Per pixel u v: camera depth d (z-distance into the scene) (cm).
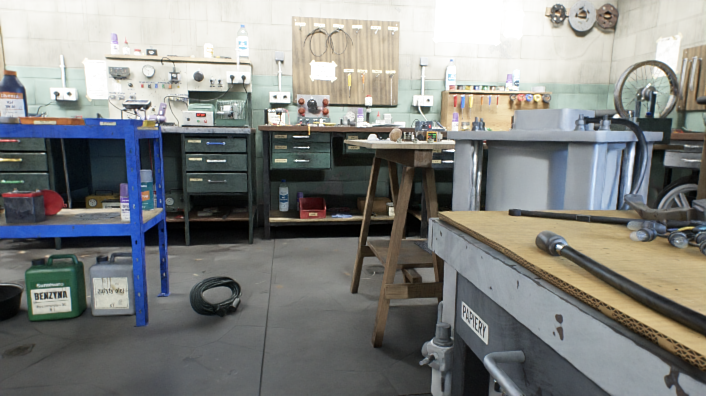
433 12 390.0
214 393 145.2
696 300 29.8
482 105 390.5
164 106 333.7
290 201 396.1
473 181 130.4
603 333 29.0
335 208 390.2
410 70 394.7
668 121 178.2
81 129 179.4
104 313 203.3
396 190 230.4
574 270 35.9
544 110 121.6
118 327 192.9
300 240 348.2
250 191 328.4
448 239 56.2
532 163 117.4
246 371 158.4
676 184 303.9
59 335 185.4
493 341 47.0
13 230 181.4
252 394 144.7
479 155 136.1
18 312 208.3
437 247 60.3
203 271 269.5
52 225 183.2
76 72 356.3
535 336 39.1
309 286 245.2
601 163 105.2
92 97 360.0
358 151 347.4
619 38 410.9
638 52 389.1
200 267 277.3
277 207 395.2
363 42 383.3
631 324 27.0
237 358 167.3
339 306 217.6
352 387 149.1
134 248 189.0
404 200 169.3
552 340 34.6
